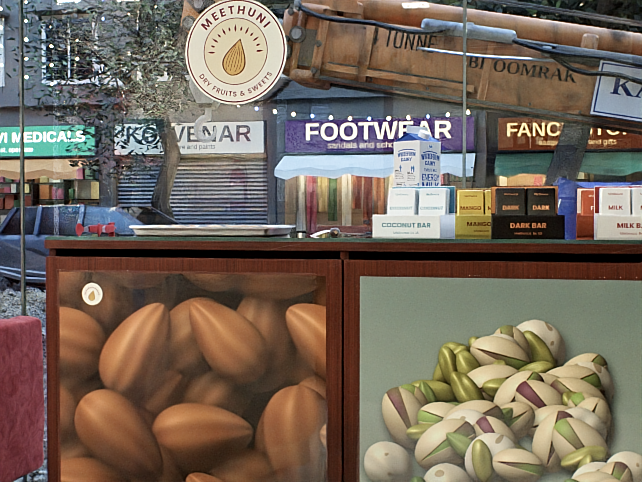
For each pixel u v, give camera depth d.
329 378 2.000
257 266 2.028
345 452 1.997
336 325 1.993
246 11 2.532
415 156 2.226
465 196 2.254
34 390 2.532
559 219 1.911
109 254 2.425
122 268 2.098
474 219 2.170
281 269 2.017
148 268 2.084
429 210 2.065
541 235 1.918
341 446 1.999
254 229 2.123
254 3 2.527
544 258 2.311
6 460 2.396
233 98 2.547
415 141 2.225
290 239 2.010
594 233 2.061
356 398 1.989
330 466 2.005
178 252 2.522
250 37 2.532
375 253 2.344
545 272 1.895
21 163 2.695
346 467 1.998
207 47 2.560
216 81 2.557
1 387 2.364
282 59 2.514
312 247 1.998
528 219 1.921
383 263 1.967
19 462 2.457
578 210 2.285
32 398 2.522
